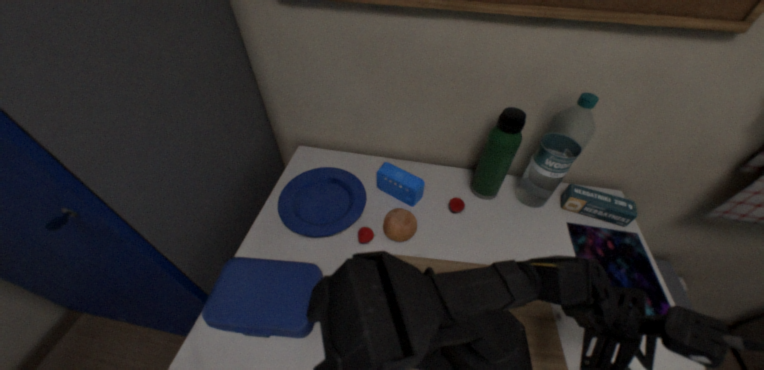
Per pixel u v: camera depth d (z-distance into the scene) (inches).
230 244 32.13
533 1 21.97
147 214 21.57
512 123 25.61
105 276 28.72
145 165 20.84
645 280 26.51
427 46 26.28
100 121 17.55
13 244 26.62
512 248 28.59
